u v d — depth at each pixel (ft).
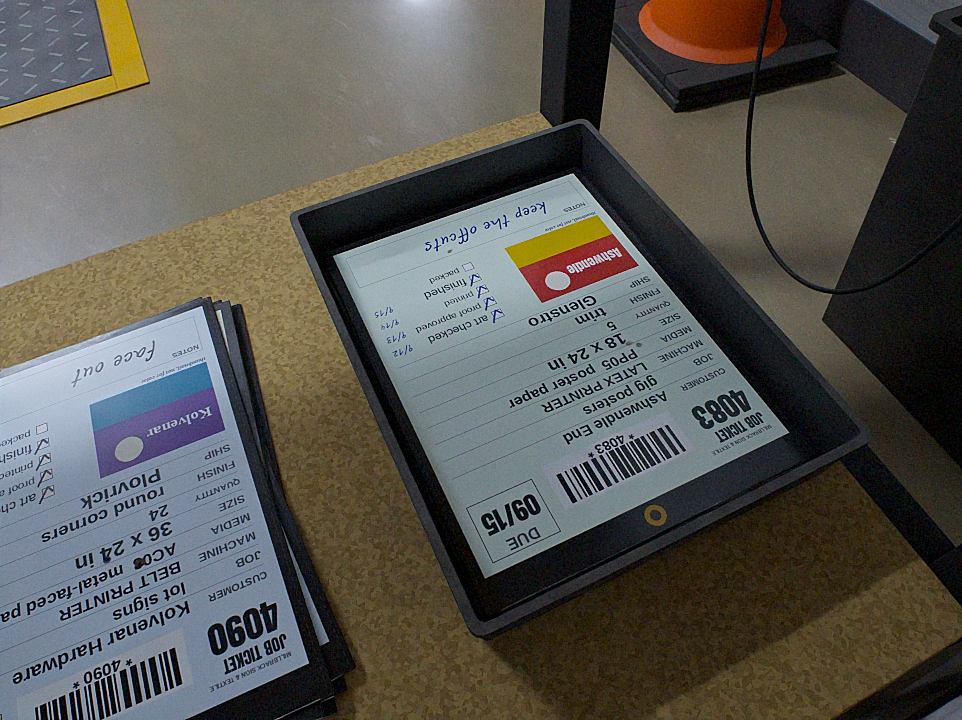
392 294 1.657
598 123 2.113
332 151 3.094
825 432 1.366
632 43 3.327
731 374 1.491
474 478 1.371
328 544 1.356
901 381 2.190
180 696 1.165
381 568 1.325
